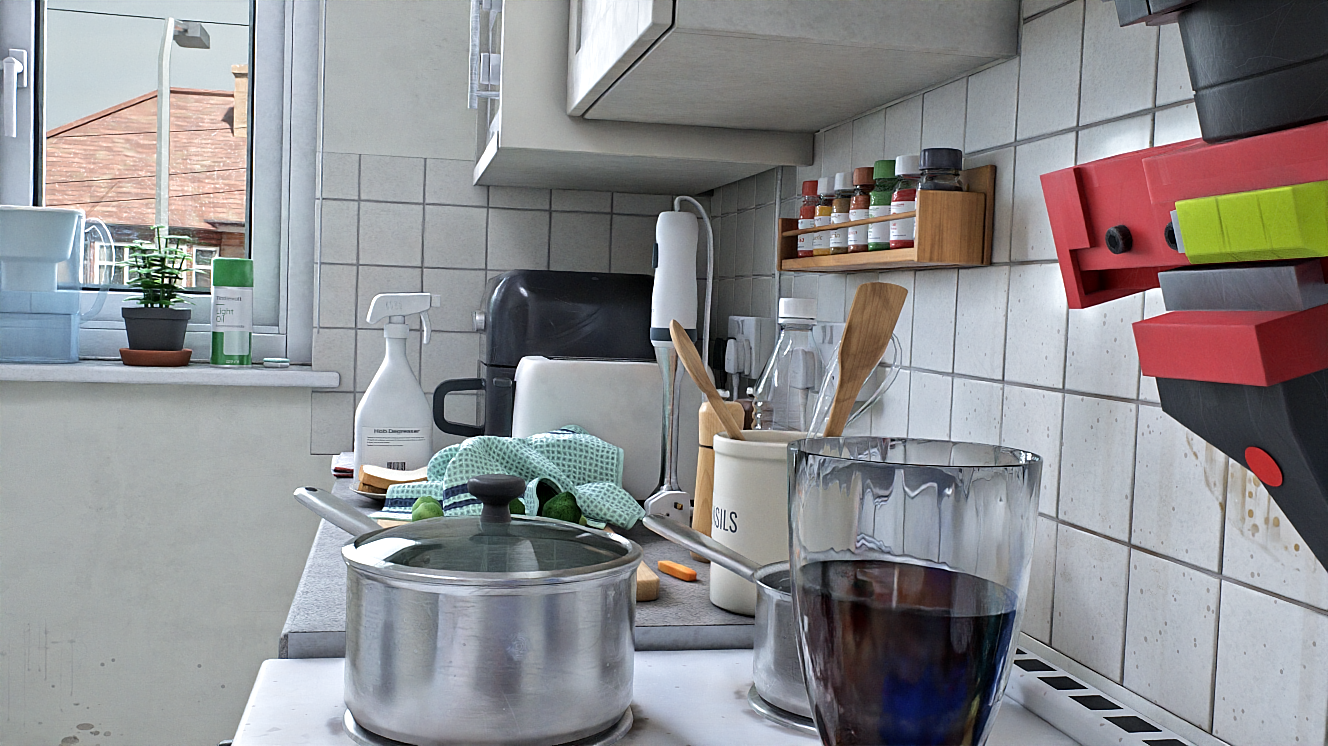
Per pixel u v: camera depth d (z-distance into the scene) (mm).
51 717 2002
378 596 788
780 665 875
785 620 871
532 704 777
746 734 849
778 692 877
